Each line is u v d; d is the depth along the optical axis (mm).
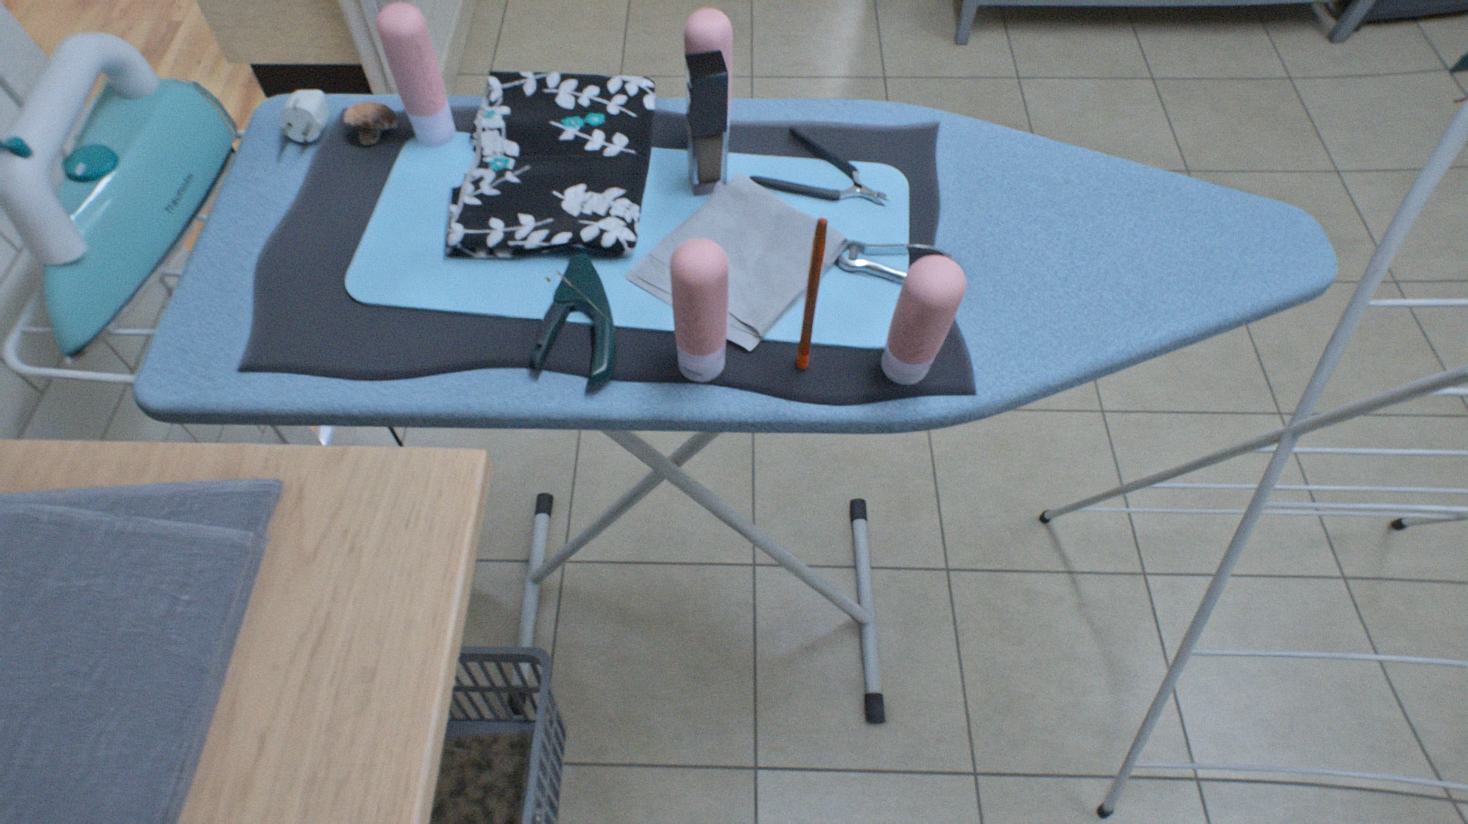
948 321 624
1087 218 806
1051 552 1581
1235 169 2096
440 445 1710
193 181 829
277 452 659
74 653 558
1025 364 720
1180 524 1608
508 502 1643
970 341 733
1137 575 1557
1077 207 813
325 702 561
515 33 2401
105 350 1021
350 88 2234
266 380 718
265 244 796
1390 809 1360
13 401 895
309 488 643
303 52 2152
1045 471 1669
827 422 700
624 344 733
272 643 582
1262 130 2167
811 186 813
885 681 1461
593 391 709
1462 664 1115
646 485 1237
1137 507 1627
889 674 1467
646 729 1423
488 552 1590
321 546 619
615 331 724
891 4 2455
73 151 770
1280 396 1754
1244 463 1674
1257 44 2344
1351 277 1915
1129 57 2322
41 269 928
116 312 771
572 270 749
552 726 1263
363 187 834
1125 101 2229
